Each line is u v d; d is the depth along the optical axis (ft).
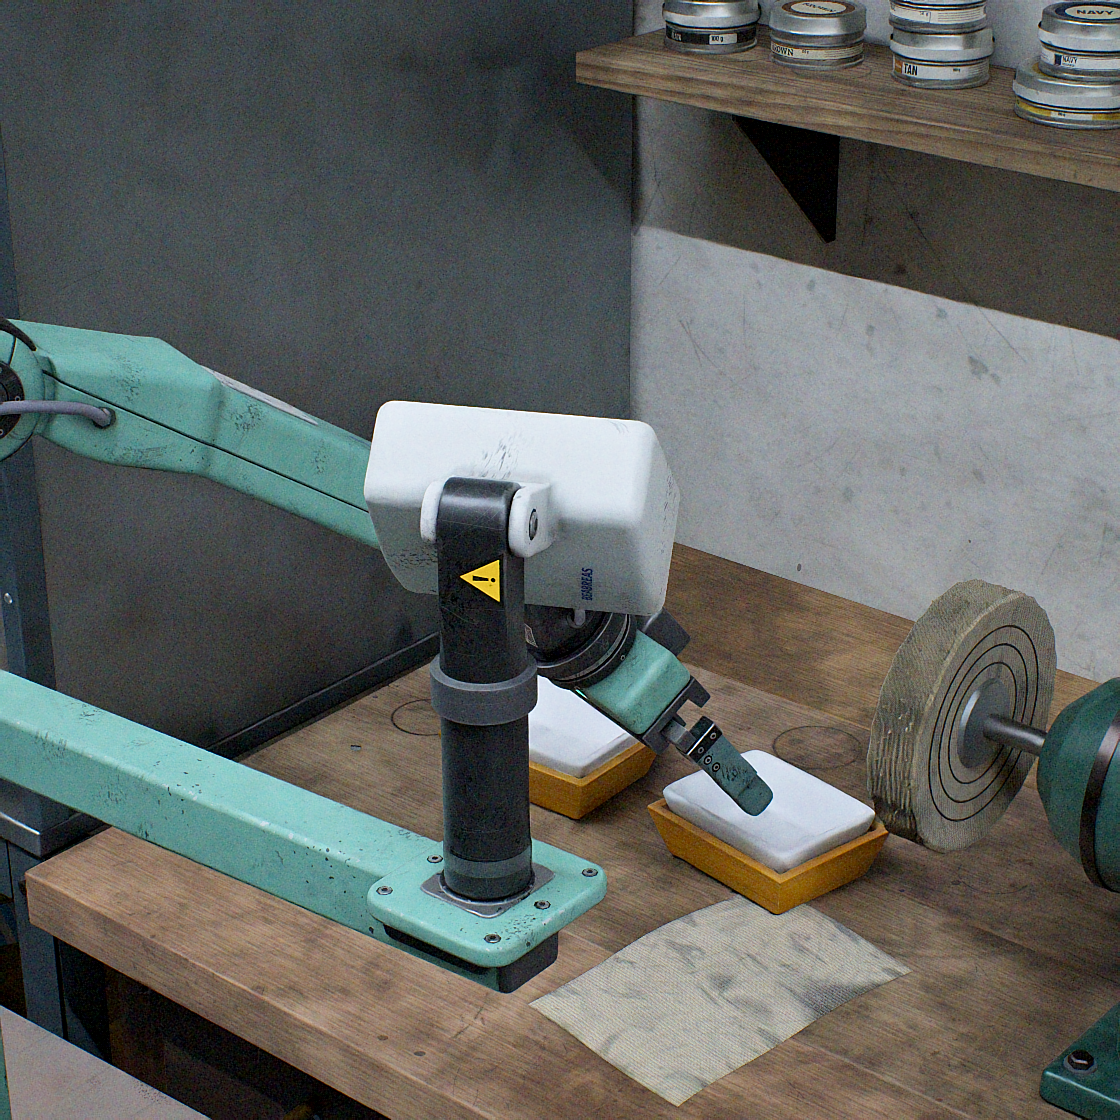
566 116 6.246
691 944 5.102
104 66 5.083
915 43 5.546
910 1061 4.748
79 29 5.009
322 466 4.258
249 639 5.866
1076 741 4.451
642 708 4.742
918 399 6.232
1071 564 6.097
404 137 5.816
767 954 5.068
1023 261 5.908
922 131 5.346
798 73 5.706
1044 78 5.264
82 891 5.295
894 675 4.589
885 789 4.631
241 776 2.959
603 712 4.911
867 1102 4.632
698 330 6.618
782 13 5.714
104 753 3.007
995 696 4.728
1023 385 6.020
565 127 6.254
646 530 2.629
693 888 5.299
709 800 5.411
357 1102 5.034
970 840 4.815
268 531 5.818
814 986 4.966
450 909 2.688
